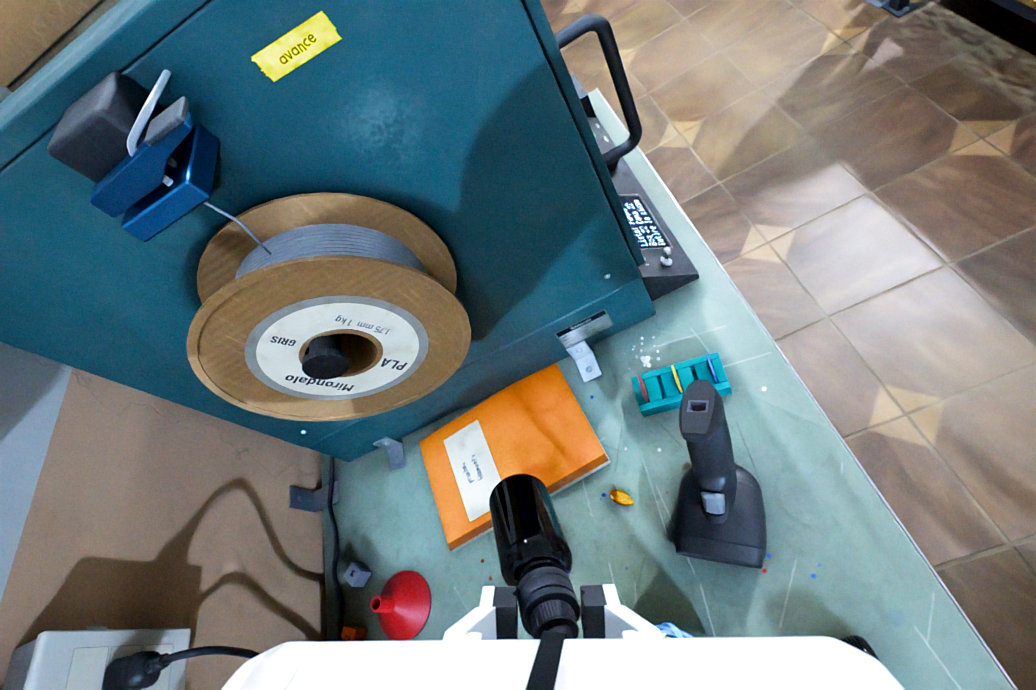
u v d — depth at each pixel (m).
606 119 0.795
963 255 1.232
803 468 0.468
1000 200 1.251
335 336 0.367
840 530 0.435
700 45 1.958
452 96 0.323
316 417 0.444
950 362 1.146
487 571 0.555
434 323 0.383
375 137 0.332
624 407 0.570
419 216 0.391
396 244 0.386
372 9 0.274
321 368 0.357
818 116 1.585
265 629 0.556
